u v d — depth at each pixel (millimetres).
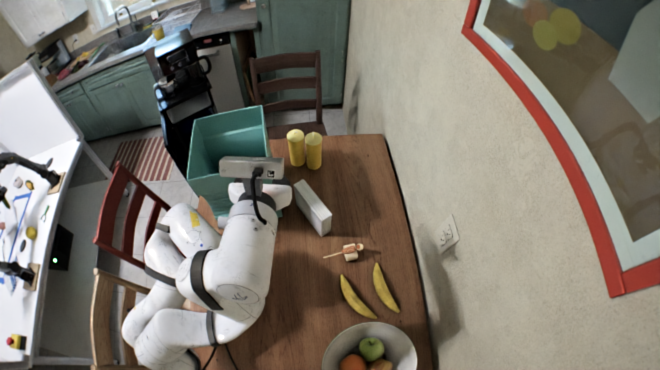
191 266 297
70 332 871
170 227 512
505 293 370
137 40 1653
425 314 696
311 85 1334
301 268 779
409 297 727
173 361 340
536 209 307
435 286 680
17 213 790
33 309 535
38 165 769
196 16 1590
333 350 599
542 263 284
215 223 850
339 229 852
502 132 382
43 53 1186
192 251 485
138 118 1909
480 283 458
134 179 892
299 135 875
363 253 808
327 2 1371
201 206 883
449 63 522
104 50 1532
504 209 392
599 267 169
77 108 1580
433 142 671
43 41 1232
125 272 1392
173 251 524
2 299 501
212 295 302
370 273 772
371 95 1260
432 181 698
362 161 1004
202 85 1358
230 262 282
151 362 313
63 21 1031
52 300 950
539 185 299
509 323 340
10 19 741
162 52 1068
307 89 1979
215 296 306
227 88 1869
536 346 253
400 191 973
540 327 257
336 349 607
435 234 690
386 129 1082
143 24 1628
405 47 757
